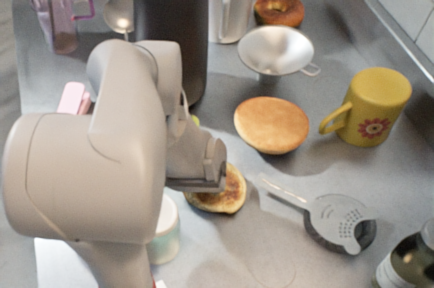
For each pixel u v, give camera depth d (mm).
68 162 217
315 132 816
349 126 774
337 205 711
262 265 691
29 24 1075
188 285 686
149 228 222
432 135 763
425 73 750
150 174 212
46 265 729
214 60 944
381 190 740
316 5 1002
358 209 704
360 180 754
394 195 733
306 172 773
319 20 975
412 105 794
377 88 727
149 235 226
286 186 739
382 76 739
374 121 739
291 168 780
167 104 421
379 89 725
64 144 221
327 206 713
